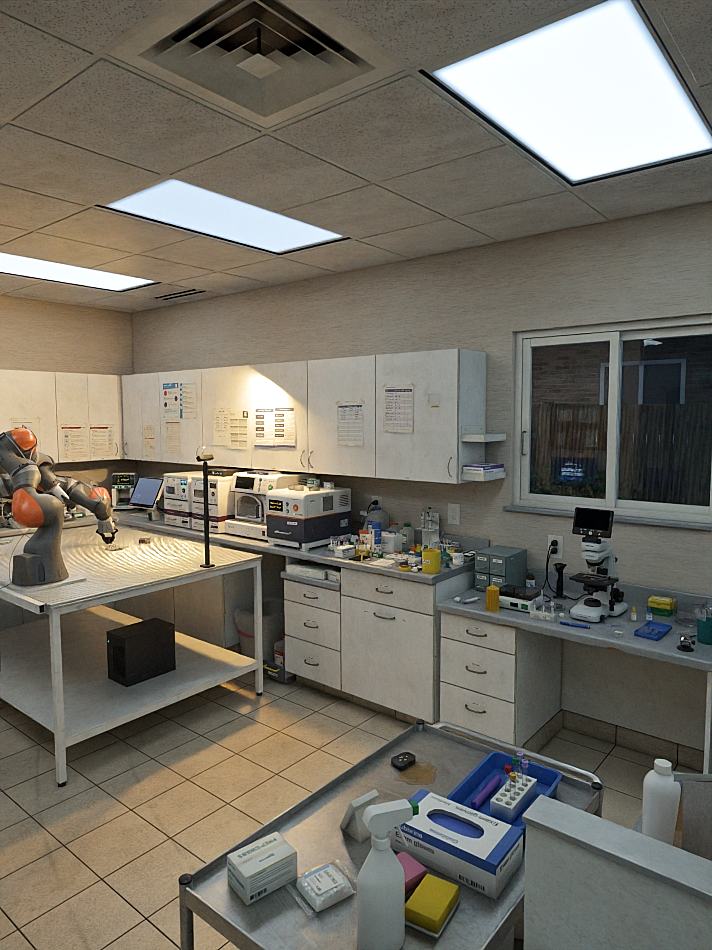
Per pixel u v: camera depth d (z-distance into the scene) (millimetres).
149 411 5342
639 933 889
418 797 1352
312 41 1838
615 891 907
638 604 3214
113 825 2702
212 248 3701
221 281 4605
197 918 2199
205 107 2014
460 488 3856
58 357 5488
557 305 3404
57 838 2619
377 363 3788
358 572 3613
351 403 3935
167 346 5670
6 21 1574
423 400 3598
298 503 3890
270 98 1957
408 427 3669
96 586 3203
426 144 2294
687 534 3072
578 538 3413
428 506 4012
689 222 2980
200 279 4536
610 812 2780
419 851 1249
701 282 2964
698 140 2294
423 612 3344
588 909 934
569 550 3449
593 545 2967
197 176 2592
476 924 1099
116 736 3454
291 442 4286
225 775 3075
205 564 3615
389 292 4097
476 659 3159
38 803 2857
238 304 5031
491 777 1541
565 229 3351
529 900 995
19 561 3150
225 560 3774
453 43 1672
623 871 898
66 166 2485
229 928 1083
